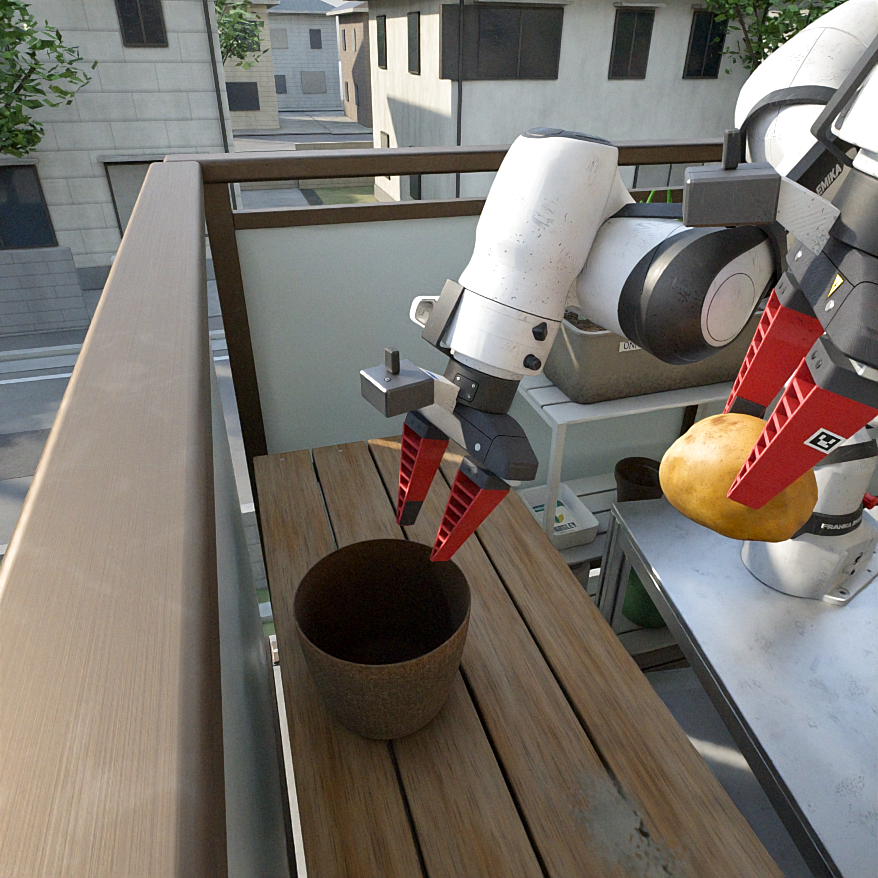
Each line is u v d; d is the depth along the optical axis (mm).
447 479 986
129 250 539
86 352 366
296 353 1158
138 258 520
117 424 298
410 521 613
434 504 929
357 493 950
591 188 466
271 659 1383
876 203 301
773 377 414
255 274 1070
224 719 477
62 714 170
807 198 317
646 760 602
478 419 516
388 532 876
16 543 228
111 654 187
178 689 177
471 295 496
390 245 1114
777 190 312
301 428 1234
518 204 468
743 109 575
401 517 606
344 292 1130
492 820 554
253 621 1084
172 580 213
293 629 730
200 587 214
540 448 1435
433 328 517
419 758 601
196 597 209
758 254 466
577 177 460
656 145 1140
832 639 901
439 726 629
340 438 1270
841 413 304
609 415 1079
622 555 1188
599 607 1260
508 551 846
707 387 1166
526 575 808
